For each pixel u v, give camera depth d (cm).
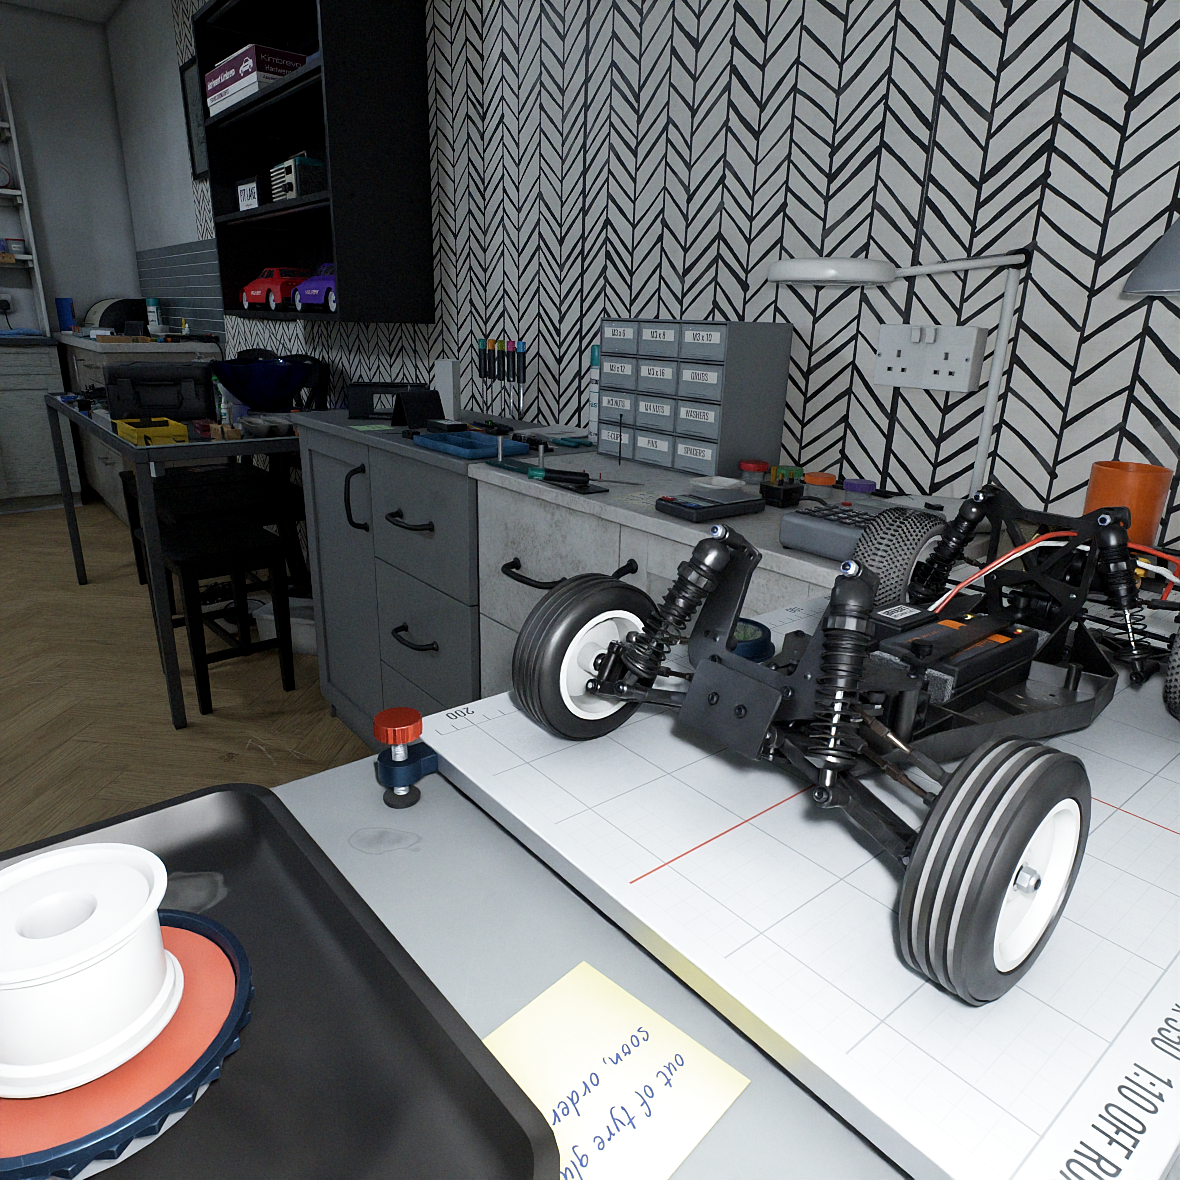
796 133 126.7
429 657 164.1
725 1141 25.0
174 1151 24.0
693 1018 29.3
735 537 35.5
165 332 415.9
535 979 30.8
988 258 95.5
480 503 137.6
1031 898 28.0
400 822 40.1
